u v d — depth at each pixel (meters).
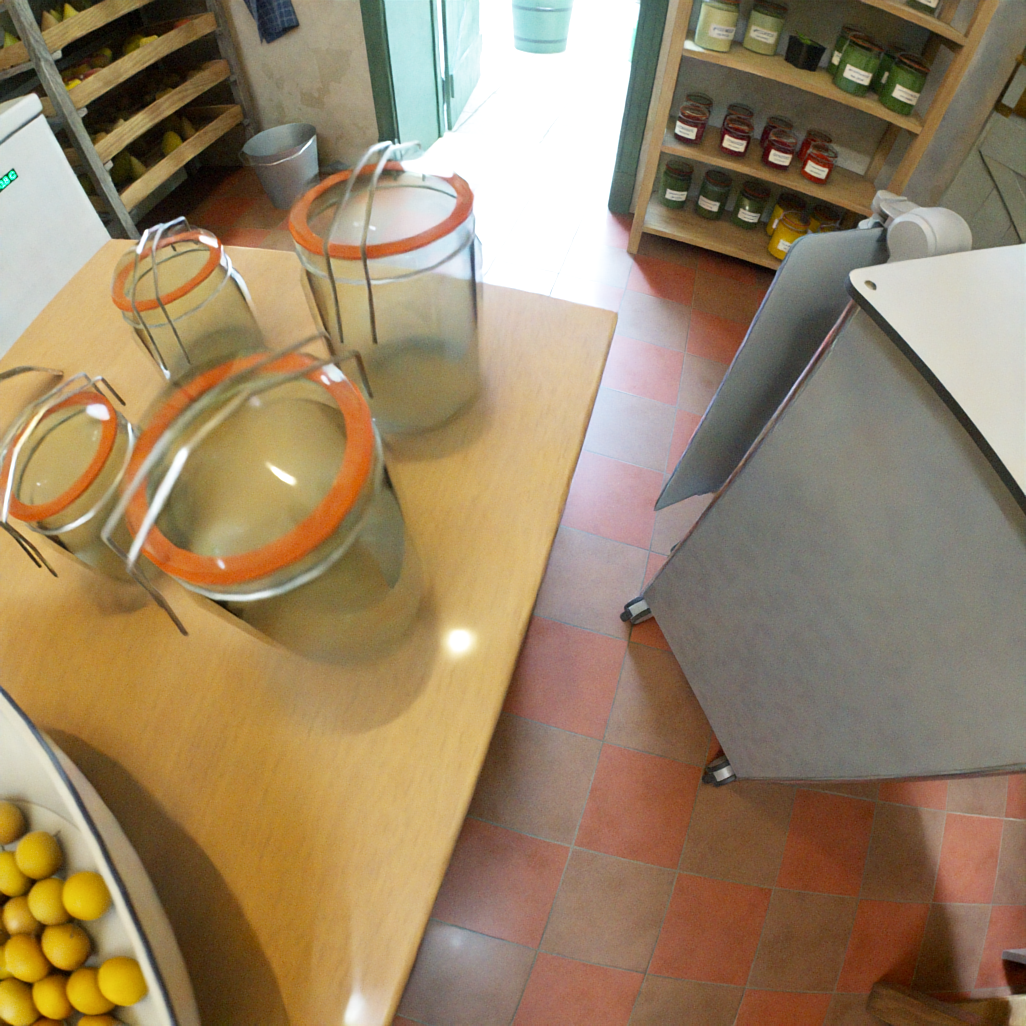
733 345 1.490
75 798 0.150
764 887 0.857
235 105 1.614
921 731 0.425
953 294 0.350
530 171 1.928
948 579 0.361
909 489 0.378
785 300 0.496
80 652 0.285
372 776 0.262
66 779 0.153
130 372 0.391
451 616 0.304
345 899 0.232
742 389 0.643
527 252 1.664
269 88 1.644
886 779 0.484
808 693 0.606
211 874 0.232
